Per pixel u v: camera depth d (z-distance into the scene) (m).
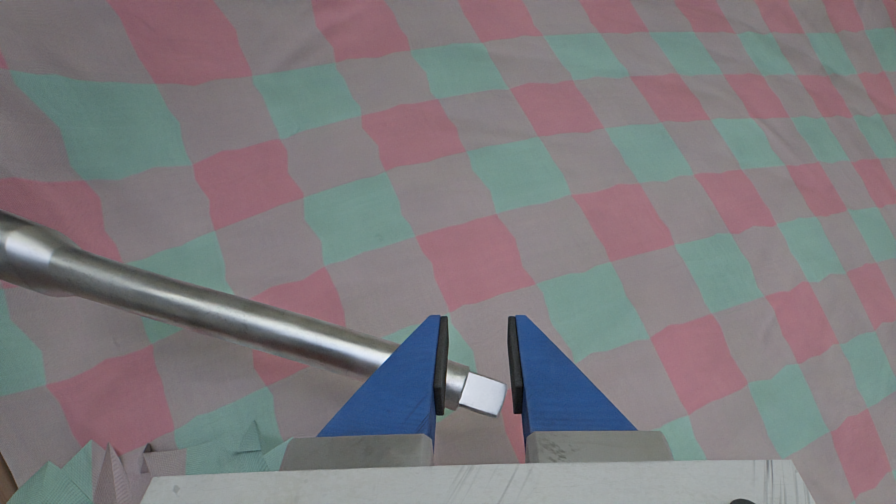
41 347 0.142
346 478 0.072
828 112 0.279
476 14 0.209
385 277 0.182
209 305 0.110
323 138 0.180
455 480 0.074
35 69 0.153
